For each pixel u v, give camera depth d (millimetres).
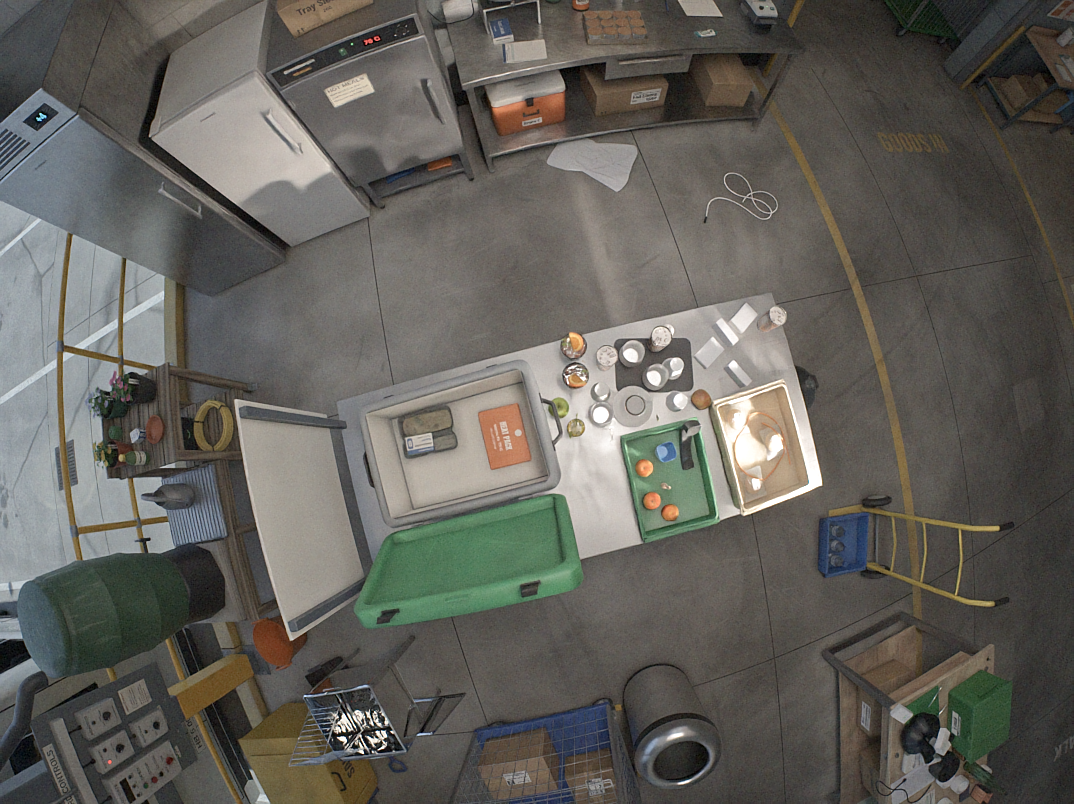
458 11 1914
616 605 2501
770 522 2498
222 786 2347
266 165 1888
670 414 1726
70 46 864
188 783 2066
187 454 1951
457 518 1443
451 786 2426
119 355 2142
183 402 2535
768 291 2612
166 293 2717
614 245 2676
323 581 1331
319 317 2725
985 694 1327
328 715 1940
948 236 2585
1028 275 2521
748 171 2686
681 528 1601
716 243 2651
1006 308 2512
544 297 2666
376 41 1396
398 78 1648
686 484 1688
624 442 1636
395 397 1508
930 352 2525
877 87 2720
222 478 2199
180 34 1391
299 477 1375
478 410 1723
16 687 1269
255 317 2753
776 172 2678
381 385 2667
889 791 1473
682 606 2482
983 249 2562
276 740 1958
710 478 1611
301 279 2756
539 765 1961
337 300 2728
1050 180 2578
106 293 3613
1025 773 2103
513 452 1680
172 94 1357
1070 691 2149
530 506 1427
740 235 2649
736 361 1731
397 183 2611
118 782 1091
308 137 1853
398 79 1654
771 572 2471
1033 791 2066
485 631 2520
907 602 2389
